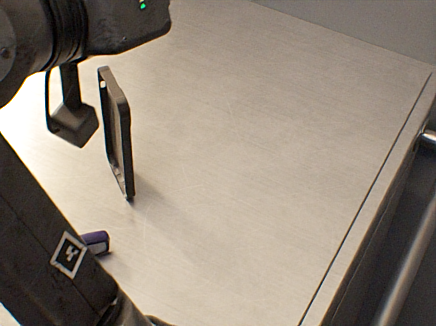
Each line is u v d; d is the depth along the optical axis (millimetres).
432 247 1376
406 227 1374
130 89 969
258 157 897
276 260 796
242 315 749
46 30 393
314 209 846
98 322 530
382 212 983
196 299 760
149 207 838
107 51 426
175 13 1084
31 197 478
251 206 845
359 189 869
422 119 960
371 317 1622
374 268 1384
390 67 1022
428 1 1041
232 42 1044
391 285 859
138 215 830
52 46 402
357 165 895
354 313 1312
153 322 568
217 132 923
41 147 893
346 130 935
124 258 790
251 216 836
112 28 419
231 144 910
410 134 941
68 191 849
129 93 964
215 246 805
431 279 1438
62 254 498
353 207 851
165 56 1017
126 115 738
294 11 1168
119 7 420
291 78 998
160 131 920
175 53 1023
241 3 1114
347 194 863
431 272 1425
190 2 1104
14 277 468
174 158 890
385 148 916
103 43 424
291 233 822
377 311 838
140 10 434
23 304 488
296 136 924
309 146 913
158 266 785
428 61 1108
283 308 757
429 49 1093
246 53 1029
